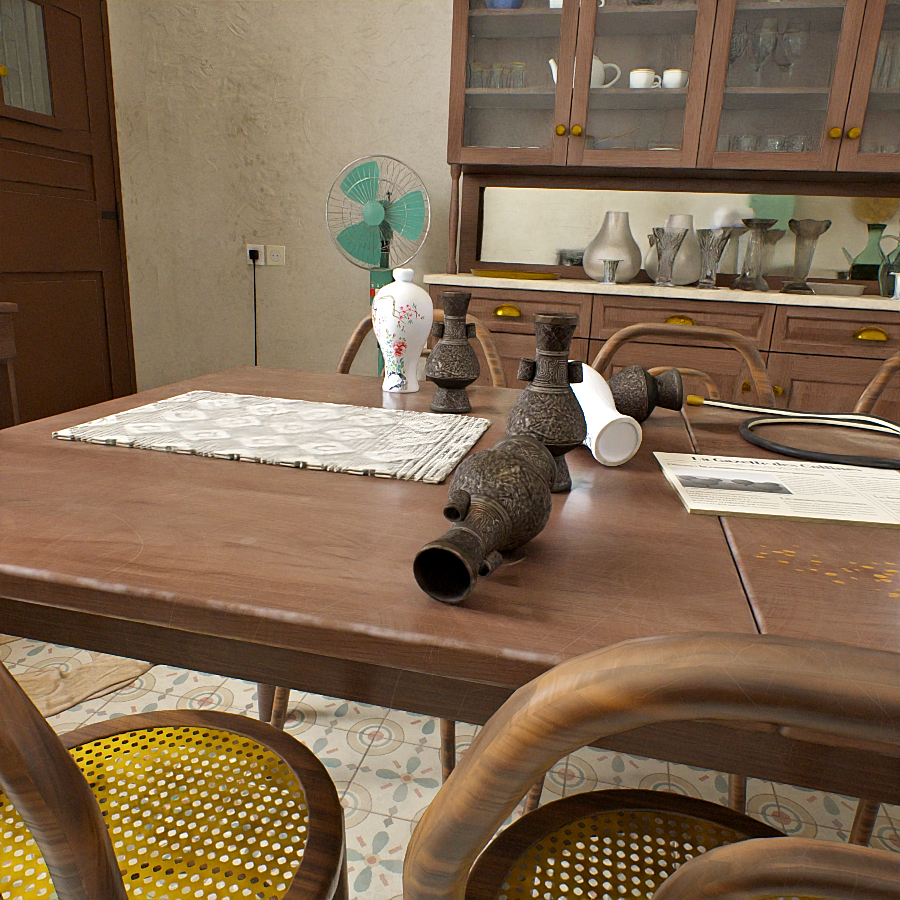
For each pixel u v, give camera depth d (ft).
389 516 2.127
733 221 8.463
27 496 2.148
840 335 7.190
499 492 1.757
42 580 1.669
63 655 5.695
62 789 1.039
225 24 9.414
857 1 6.926
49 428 2.911
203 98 9.740
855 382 7.266
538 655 1.427
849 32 7.005
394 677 1.758
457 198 8.357
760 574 1.848
